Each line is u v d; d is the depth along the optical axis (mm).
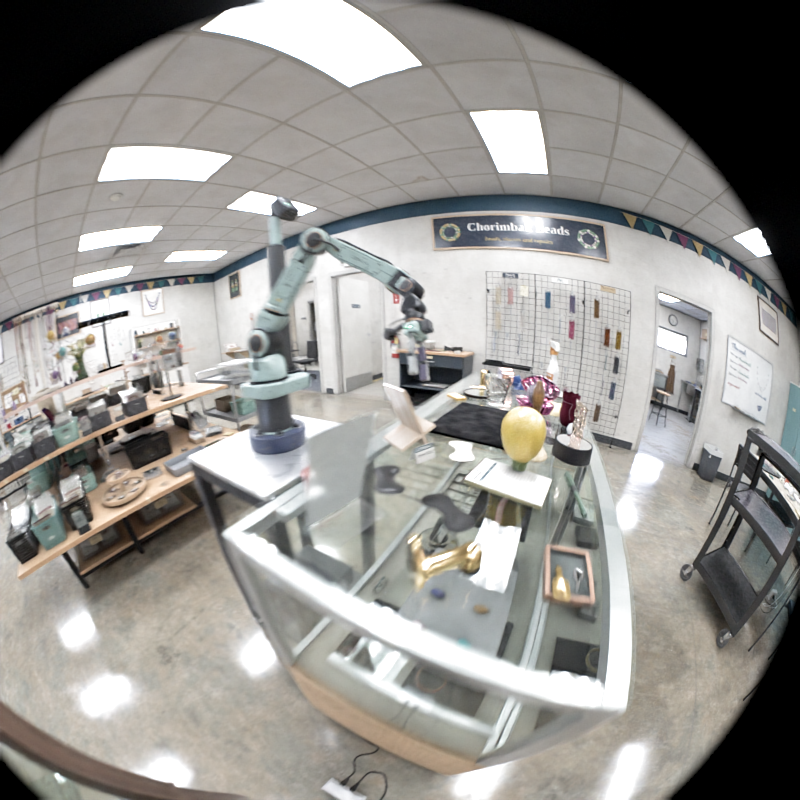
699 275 981
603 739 396
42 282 1908
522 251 2462
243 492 631
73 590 1140
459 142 1322
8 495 1971
